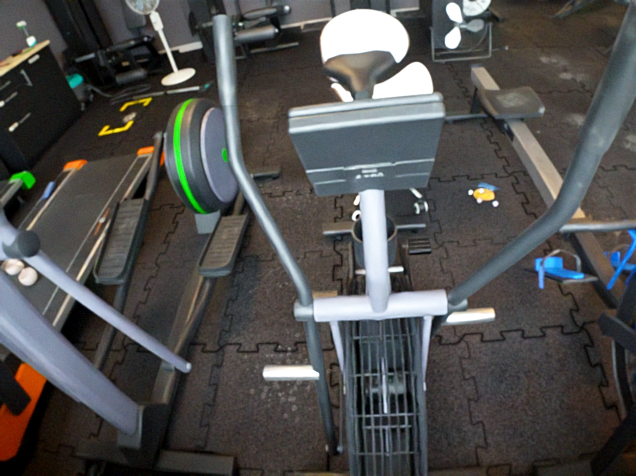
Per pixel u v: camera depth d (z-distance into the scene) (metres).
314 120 0.339
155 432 1.183
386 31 1.649
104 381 1.002
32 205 2.666
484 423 1.166
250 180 0.645
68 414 1.404
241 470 1.185
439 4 3.127
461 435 1.154
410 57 3.350
